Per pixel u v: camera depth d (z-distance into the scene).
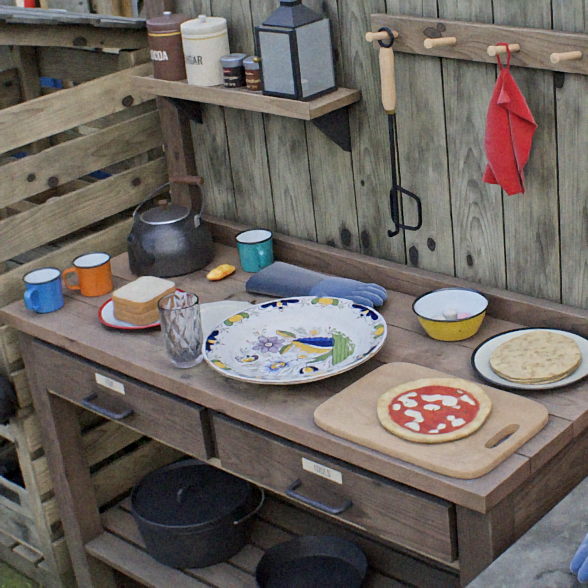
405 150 2.488
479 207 2.417
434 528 1.986
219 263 2.797
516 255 2.398
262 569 2.670
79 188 2.994
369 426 2.054
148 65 2.916
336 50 2.514
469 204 2.430
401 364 2.251
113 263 2.840
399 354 2.325
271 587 2.650
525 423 2.027
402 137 2.482
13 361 2.746
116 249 2.937
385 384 2.185
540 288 2.388
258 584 2.593
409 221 2.547
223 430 2.267
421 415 2.060
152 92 2.685
